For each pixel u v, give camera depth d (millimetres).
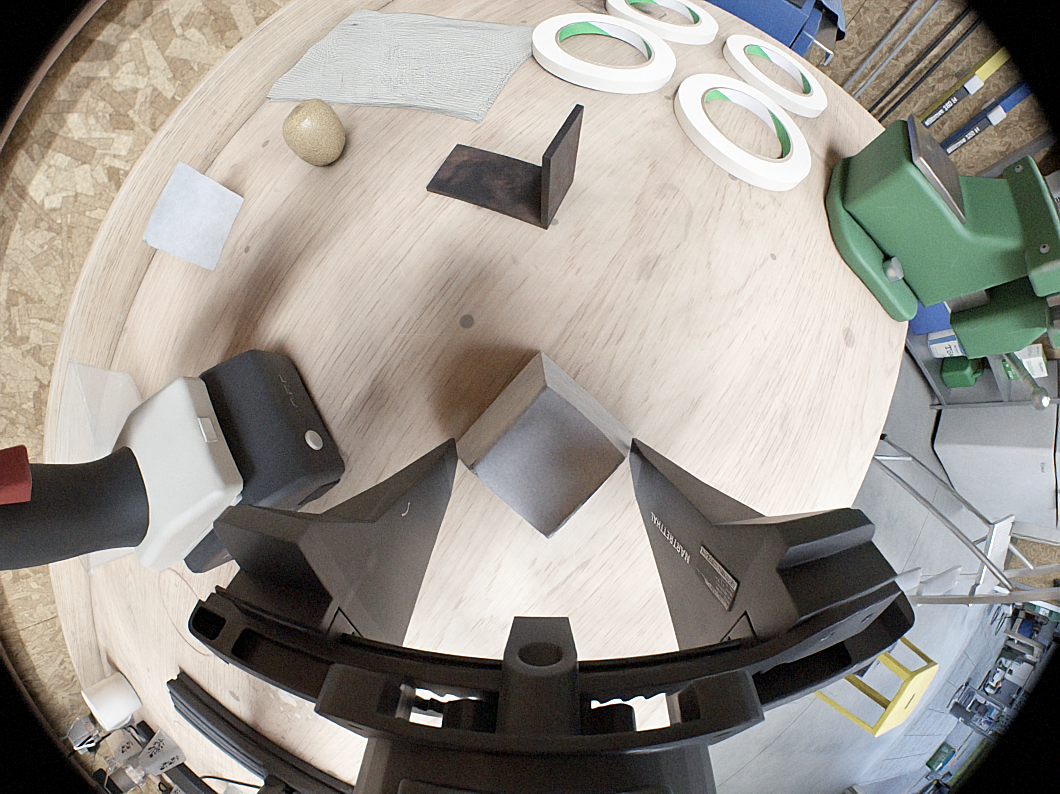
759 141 175
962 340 122
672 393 167
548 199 144
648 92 180
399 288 175
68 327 121
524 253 174
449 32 183
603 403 168
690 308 169
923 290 134
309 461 138
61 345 118
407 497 86
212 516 100
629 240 173
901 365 1013
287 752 153
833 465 159
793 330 166
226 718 148
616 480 165
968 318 110
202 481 92
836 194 156
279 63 176
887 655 469
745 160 162
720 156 166
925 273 124
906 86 343
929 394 992
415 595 89
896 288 148
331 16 172
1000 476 524
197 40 94
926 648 839
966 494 812
